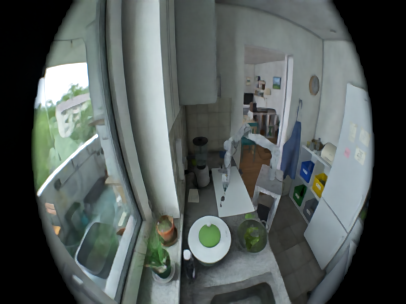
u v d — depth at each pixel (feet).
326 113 4.817
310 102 5.232
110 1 0.865
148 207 2.150
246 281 1.797
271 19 3.911
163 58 1.655
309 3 2.128
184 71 3.035
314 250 3.763
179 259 1.838
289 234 5.112
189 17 2.562
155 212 2.461
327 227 3.250
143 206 1.943
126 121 1.554
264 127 15.142
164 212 2.469
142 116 1.784
